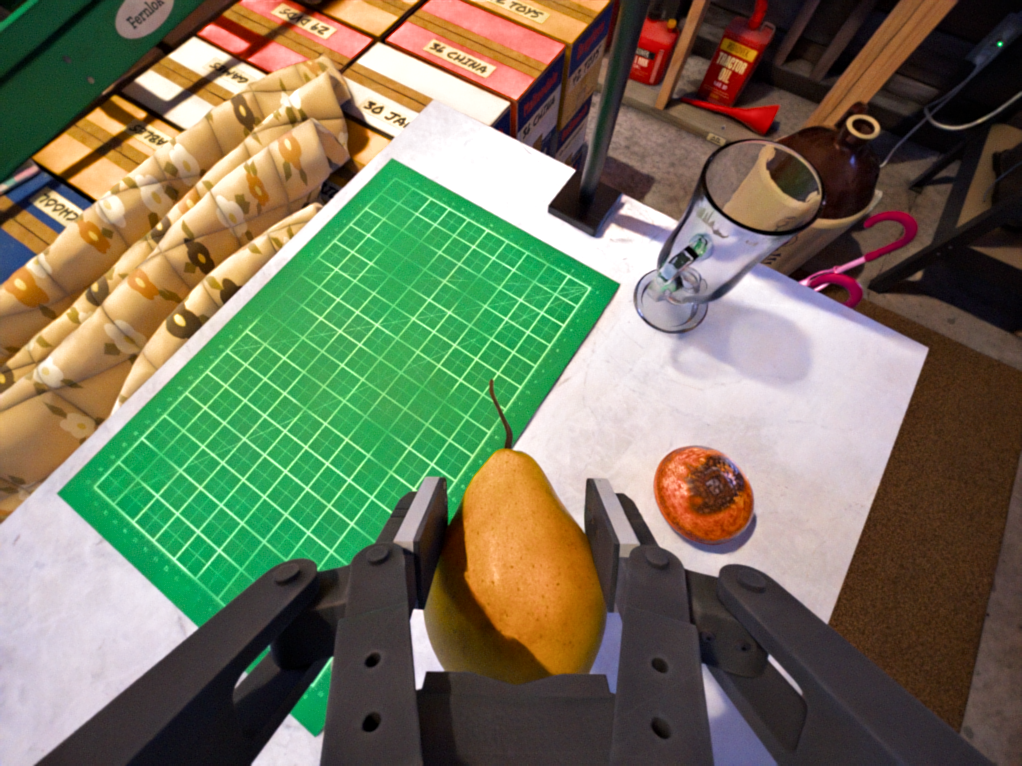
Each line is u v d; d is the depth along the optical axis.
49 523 0.302
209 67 0.777
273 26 0.816
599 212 0.379
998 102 1.349
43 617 0.282
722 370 0.340
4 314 0.491
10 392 0.452
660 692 0.052
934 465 1.100
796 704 0.073
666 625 0.063
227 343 0.347
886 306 1.267
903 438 1.124
